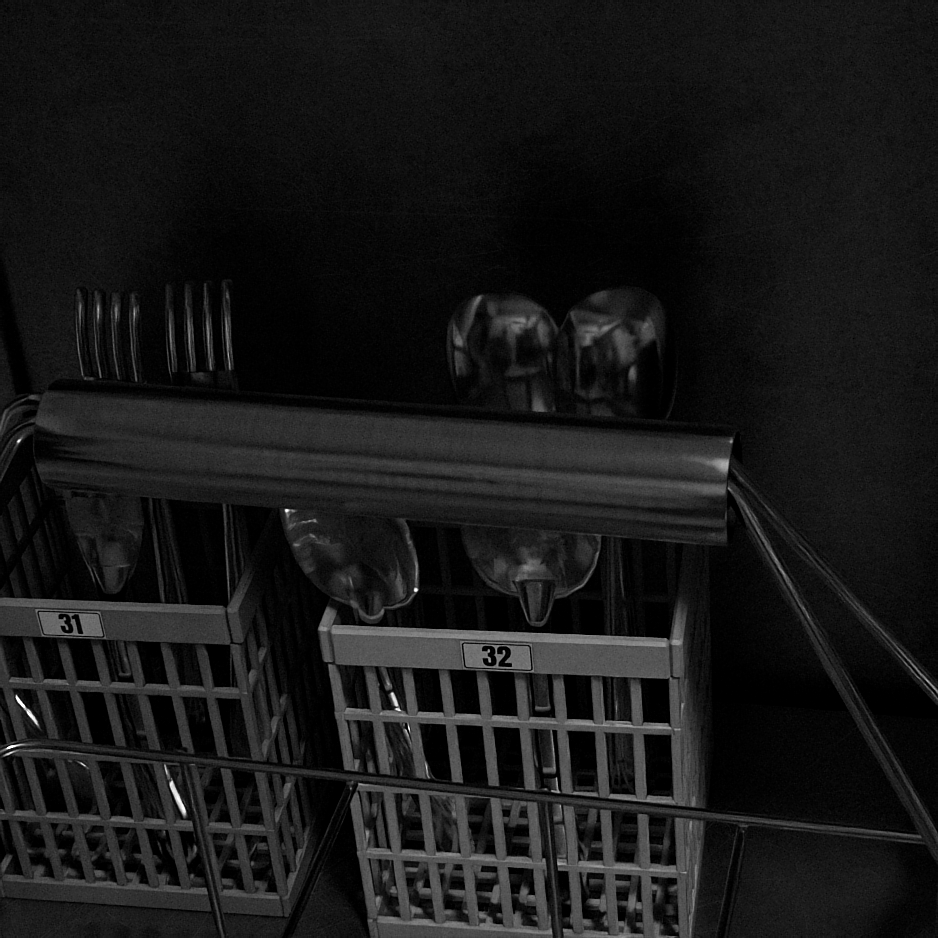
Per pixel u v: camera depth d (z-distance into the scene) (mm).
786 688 770
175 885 708
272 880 704
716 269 677
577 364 642
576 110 657
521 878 692
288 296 724
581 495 301
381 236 701
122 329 680
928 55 619
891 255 659
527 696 608
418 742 625
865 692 762
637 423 304
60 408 324
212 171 702
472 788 495
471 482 305
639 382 646
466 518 310
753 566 741
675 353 654
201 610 620
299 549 599
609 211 674
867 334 677
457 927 667
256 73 677
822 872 686
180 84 686
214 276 726
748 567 742
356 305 719
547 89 655
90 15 680
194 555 803
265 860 716
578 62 647
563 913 681
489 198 682
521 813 725
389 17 654
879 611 739
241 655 628
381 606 603
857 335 678
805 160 648
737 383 700
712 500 296
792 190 655
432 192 686
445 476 306
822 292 673
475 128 669
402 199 691
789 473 715
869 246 659
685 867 634
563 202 677
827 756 735
